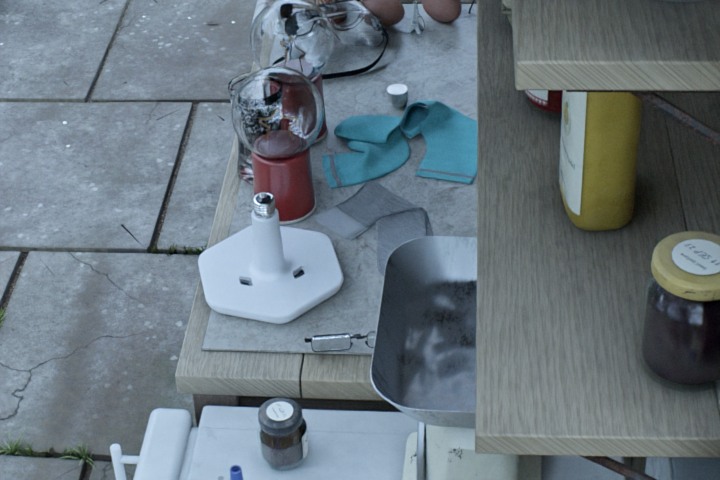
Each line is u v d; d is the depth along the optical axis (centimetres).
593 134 111.2
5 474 277.3
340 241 186.7
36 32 428.6
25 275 330.4
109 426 286.7
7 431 287.9
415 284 149.8
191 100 389.1
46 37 425.4
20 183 362.3
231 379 167.7
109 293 322.2
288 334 172.4
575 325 107.3
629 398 100.2
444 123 207.2
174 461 161.7
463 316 145.9
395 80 218.8
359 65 223.5
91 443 283.1
